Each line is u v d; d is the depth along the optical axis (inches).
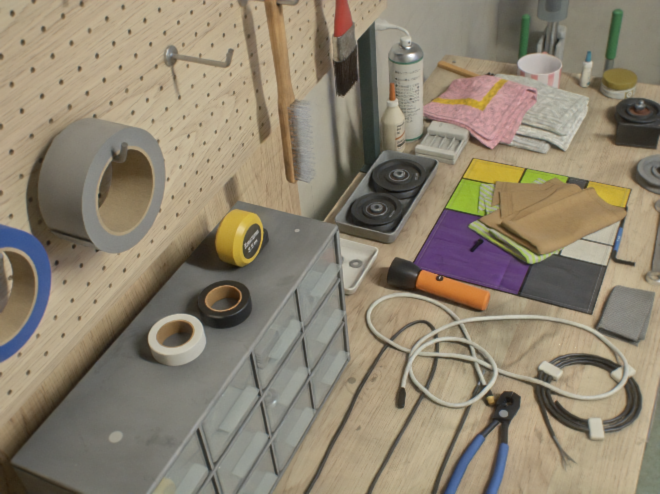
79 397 32.43
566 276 49.94
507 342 46.28
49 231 28.46
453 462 40.51
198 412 31.38
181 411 31.48
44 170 26.42
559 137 60.09
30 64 25.84
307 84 44.47
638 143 59.50
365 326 48.11
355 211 54.96
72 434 31.04
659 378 45.58
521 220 53.13
